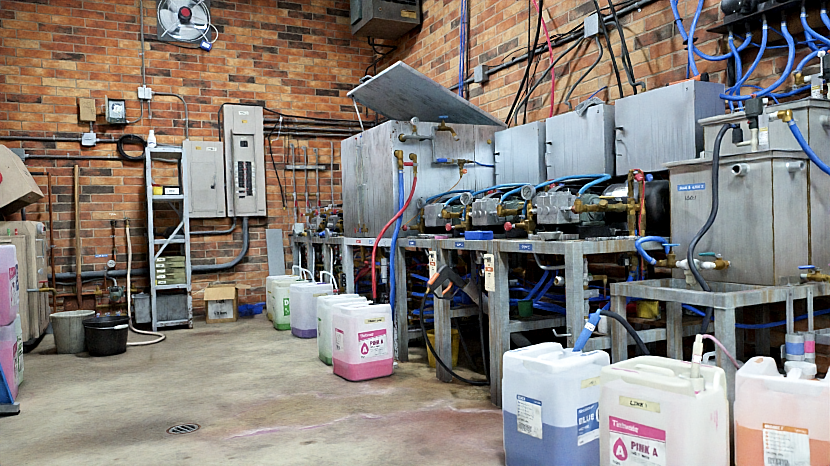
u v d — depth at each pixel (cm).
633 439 159.7
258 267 587.5
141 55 540.8
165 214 550.2
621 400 162.6
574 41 359.2
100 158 525.0
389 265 349.0
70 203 516.9
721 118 227.6
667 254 215.8
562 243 215.8
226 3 573.1
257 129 576.2
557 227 252.7
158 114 547.2
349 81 628.0
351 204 410.7
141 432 238.8
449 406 260.5
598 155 295.4
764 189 194.6
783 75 230.0
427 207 336.0
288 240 600.4
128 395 293.7
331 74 619.3
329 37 618.2
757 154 195.4
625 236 224.0
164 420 253.1
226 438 229.0
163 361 368.1
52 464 208.4
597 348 216.7
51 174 510.6
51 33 510.1
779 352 253.5
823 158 204.1
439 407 259.5
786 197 195.4
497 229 297.9
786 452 151.9
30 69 503.6
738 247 203.6
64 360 379.8
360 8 530.8
